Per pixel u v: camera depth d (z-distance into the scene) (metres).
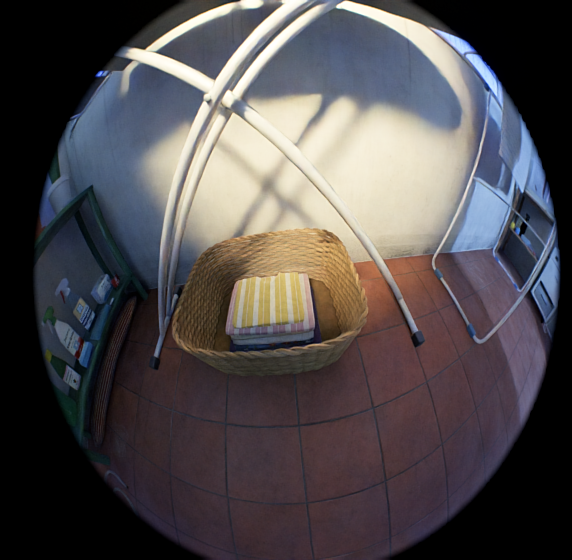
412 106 0.263
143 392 0.304
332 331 0.467
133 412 0.240
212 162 0.366
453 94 0.167
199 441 0.252
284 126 0.335
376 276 0.606
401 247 0.637
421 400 0.283
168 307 0.466
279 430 0.296
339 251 0.459
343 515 0.122
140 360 0.381
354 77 0.238
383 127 0.329
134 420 0.222
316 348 0.257
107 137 0.155
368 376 0.368
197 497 0.130
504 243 0.642
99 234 0.363
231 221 0.498
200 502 0.121
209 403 0.332
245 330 0.382
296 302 0.419
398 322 0.462
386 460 0.205
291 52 0.193
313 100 0.291
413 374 0.340
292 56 0.201
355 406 0.320
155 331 0.476
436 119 0.266
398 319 0.469
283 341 0.403
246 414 0.322
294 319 0.389
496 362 0.224
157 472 0.135
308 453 0.254
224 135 0.325
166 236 0.220
